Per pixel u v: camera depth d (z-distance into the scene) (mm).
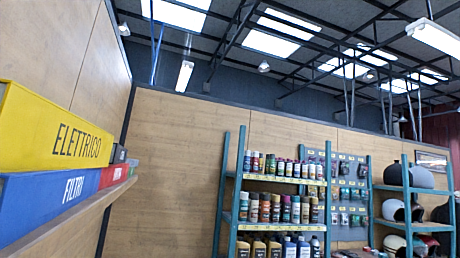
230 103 1999
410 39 7430
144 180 1648
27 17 425
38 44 478
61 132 189
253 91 11147
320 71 10122
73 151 220
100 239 1485
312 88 12483
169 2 6807
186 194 1731
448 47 1541
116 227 1531
